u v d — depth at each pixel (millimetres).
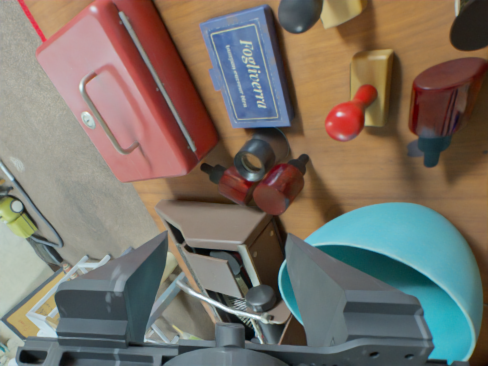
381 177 411
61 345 171
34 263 4141
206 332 3108
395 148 379
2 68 2119
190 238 564
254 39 370
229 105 445
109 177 2275
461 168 355
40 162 2694
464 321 384
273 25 361
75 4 490
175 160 479
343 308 150
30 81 2049
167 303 2228
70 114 2050
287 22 284
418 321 145
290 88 401
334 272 166
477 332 327
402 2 300
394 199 420
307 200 496
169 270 2493
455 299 309
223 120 485
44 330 3124
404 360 145
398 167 391
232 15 367
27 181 3091
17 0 1653
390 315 148
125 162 548
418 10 298
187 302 2904
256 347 150
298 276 200
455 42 244
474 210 375
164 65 439
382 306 146
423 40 307
